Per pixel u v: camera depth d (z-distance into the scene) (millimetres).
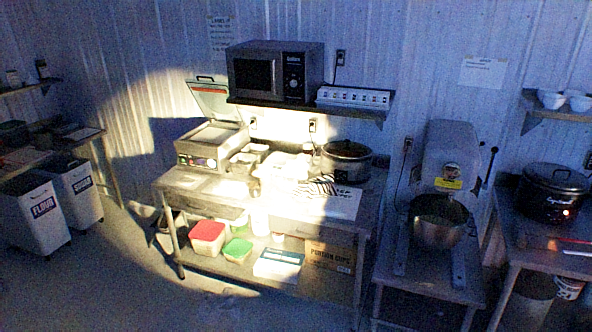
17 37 2948
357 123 2435
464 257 2163
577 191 1740
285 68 1995
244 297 2604
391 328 2353
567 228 1849
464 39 1997
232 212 2195
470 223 2083
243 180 2345
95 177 3771
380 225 2737
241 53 2047
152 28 2698
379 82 2275
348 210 1962
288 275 2383
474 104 2124
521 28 1876
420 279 2006
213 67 2641
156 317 2445
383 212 2681
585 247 1711
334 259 2450
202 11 2490
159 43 2727
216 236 2573
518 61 1949
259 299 2586
